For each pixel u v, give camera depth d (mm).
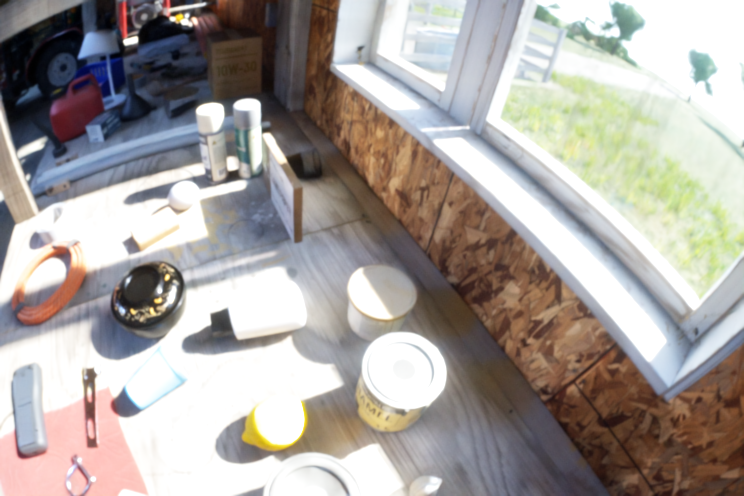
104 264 612
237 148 810
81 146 892
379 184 890
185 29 1926
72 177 751
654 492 379
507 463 498
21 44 2169
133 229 655
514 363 637
